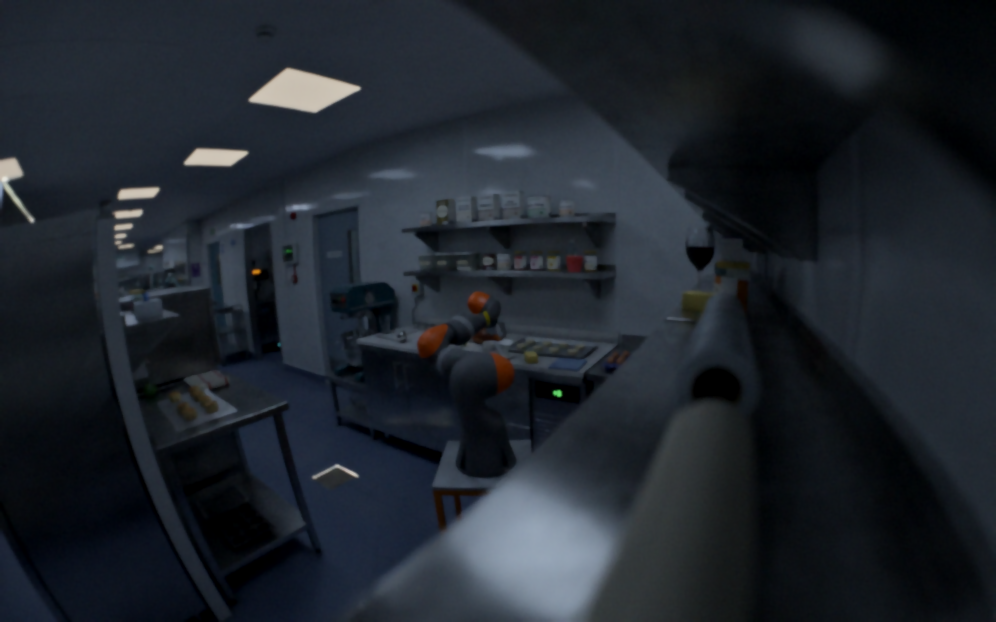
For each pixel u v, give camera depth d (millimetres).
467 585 166
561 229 2698
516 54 1832
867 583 125
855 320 362
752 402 304
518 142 2721
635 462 284
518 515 226
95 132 1250
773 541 178
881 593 115
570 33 218
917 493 149
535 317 2906
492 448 1405
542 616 148
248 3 918
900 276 246
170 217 5100
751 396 304
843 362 363
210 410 1307
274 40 1260
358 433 3192
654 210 2393
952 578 85
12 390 407
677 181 657
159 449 989
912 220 216
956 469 130
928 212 188
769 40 70
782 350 571
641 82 298
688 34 206
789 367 484
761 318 846
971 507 104
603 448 309
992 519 83
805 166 531
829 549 159
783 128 369
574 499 242
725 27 188
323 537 1836
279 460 2597
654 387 442
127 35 682
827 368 416
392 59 1745
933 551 111
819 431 298
